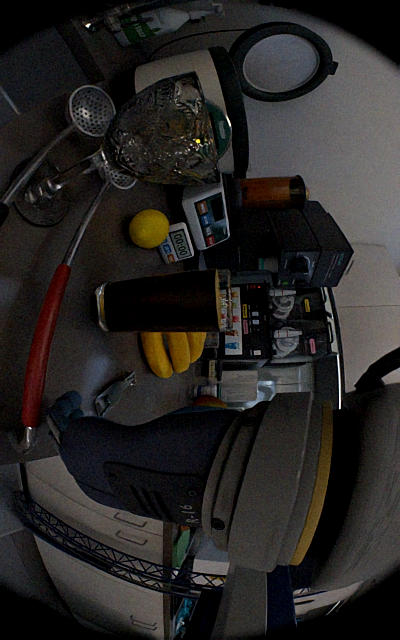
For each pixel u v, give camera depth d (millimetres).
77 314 184
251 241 629
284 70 188
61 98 96
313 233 543
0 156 70
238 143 234
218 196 433
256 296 939
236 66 191
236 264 736
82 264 190
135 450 57
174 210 516
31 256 126
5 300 104
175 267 513
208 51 112
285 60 149
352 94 207
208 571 385
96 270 213
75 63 91
